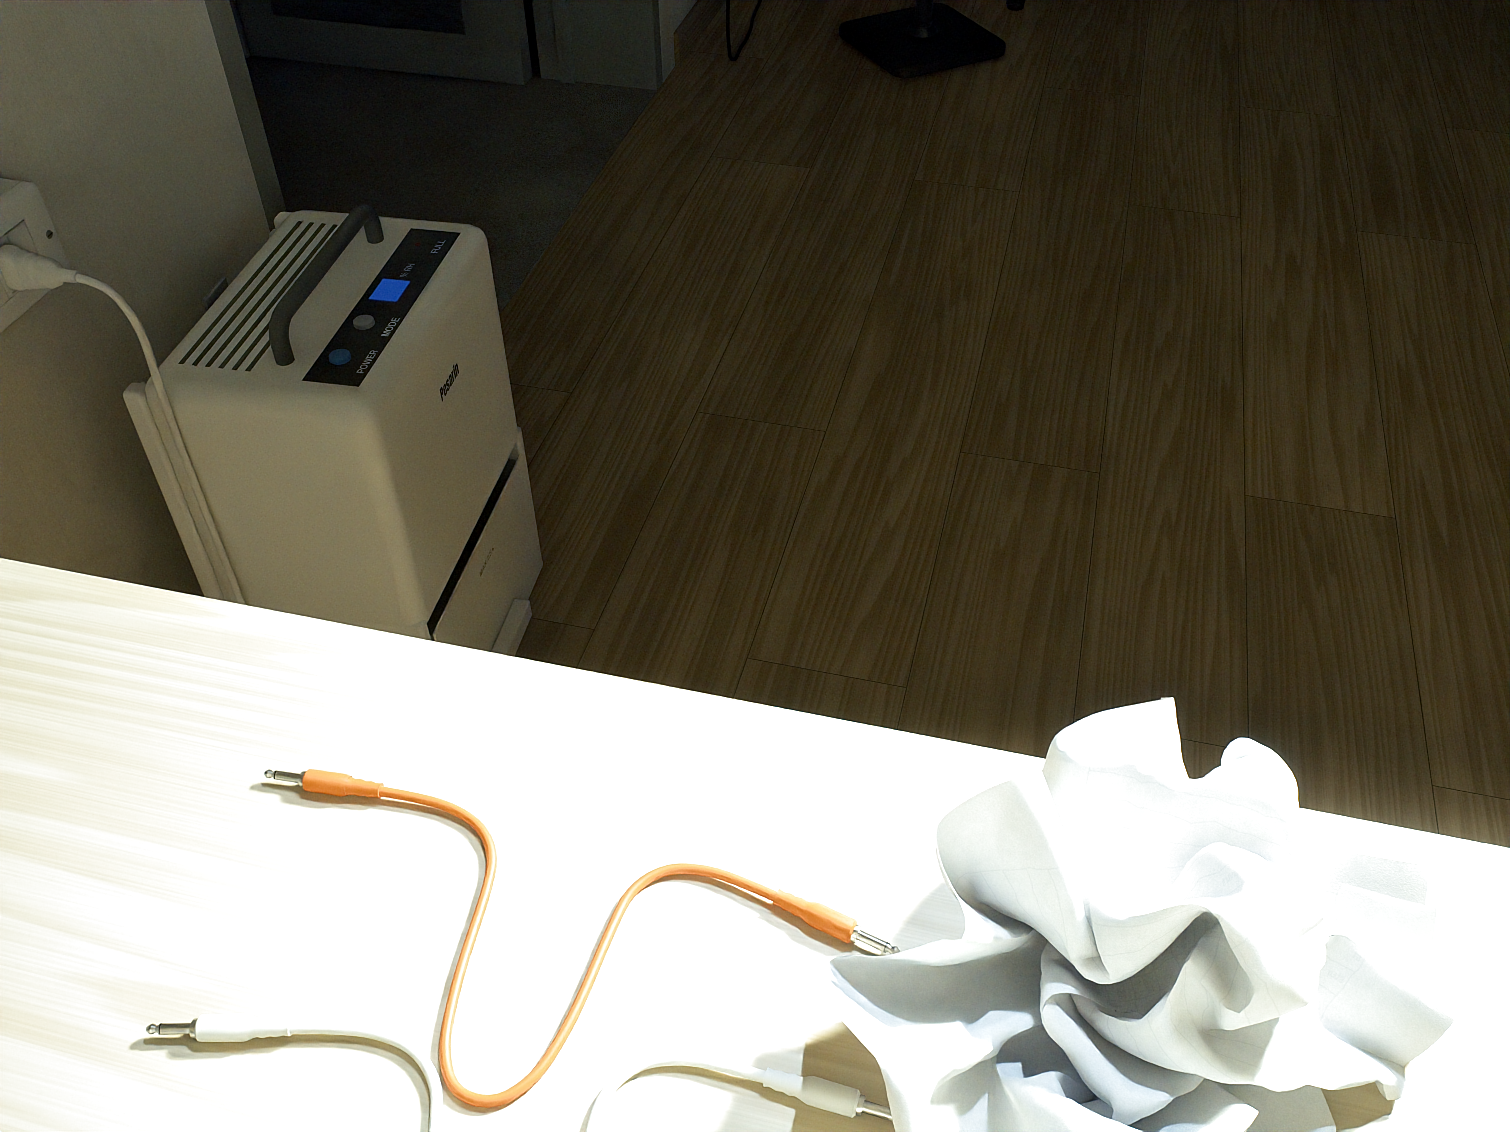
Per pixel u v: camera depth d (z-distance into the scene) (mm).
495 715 507
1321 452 1848
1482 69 2738
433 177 2437
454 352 1244
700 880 454
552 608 1640
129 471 1297
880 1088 401
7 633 539
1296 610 1629
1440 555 1697
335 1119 395
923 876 454
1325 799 1426
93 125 1171
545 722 504
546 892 451
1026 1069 399
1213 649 1583
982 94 2670
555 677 520
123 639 537
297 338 1148
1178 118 2588
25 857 462
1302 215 2316
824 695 1536
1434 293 2135
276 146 2529
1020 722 1505
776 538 1729
